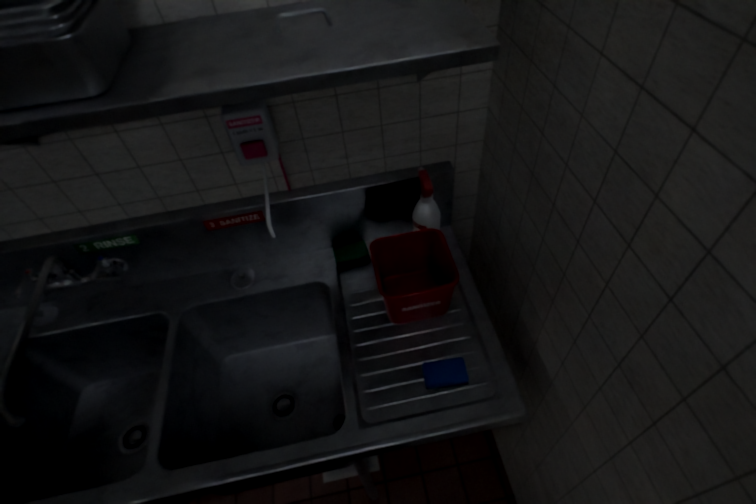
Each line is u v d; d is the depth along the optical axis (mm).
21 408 1230
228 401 1419
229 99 690
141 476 982
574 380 964
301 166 1198
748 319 492
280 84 687
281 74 681
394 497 1702
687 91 515
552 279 976
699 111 504
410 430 1004
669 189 573
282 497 1733
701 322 562
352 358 1143
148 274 1333
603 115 681
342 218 1310
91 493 966
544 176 919
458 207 1444
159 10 854
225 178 1180
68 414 1400
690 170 533
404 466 1774
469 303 1222
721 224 503
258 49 735
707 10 469
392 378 1098
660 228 604
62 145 1023
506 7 943
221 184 1193
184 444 1148
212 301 1298
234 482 970
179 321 1269
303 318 1449
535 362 1180
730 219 490
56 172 1072
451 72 1072
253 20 822
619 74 627
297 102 1054
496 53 718
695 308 568
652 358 676
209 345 1432
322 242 1374
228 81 678
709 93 486
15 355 964
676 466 669
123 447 1344
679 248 576
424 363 1085
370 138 1172
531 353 1197
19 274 1234
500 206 1216
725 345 531
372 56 694
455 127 1198
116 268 1243
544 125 876
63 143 1020
